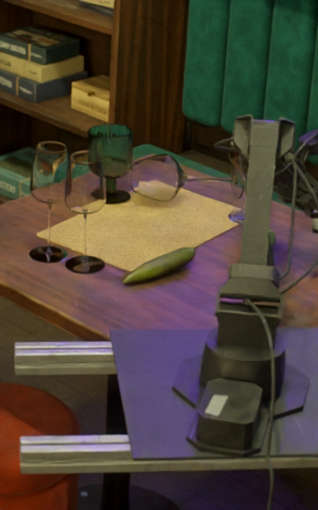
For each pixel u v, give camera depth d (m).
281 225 2.815
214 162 4.122
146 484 3.234
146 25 3.938
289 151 2.183
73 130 4.113
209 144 4.151
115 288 2.513
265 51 3.815
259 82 3.854
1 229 2.717
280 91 3.800
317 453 1.971
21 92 4.297
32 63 4.266
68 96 4.346
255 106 3.886
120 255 2.633
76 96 4.216
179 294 2.506
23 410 2.669
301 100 3.768
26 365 2.209
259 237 2.092
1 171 4.489
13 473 2.501
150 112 4.084
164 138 4.175
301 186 2.533
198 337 2.266
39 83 4.249
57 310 2.424
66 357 2.206
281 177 2.501
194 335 2.272
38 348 2.220
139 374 2.146
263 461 2.001
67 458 1.956
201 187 2.975
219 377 2.061
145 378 2.136
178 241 2.707
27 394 2.726
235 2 3.820
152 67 4.021
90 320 2.395
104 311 2.429
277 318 2.055
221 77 3.958
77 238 2.692
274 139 2.127
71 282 2.524
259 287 2.069
